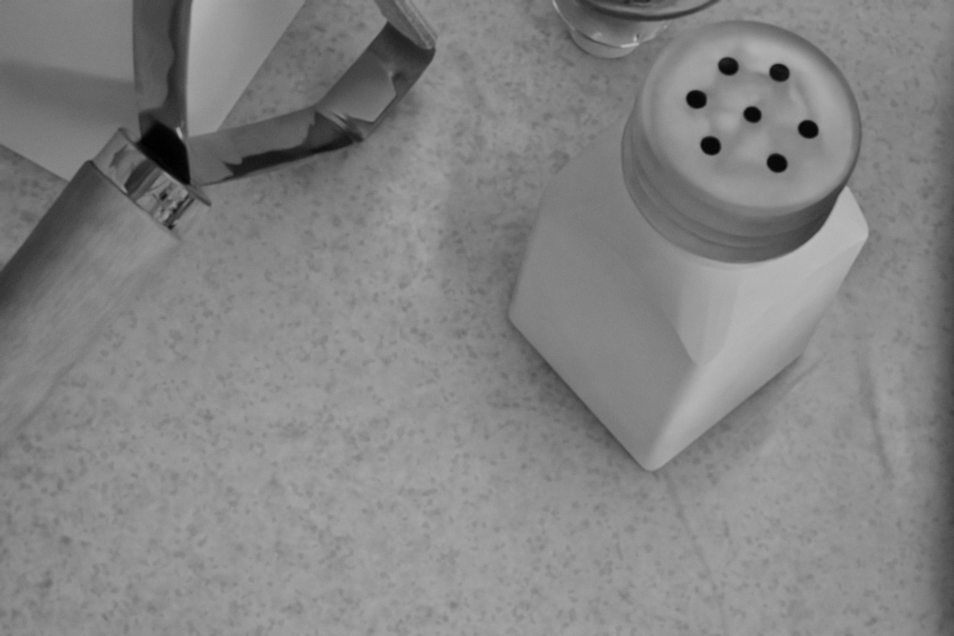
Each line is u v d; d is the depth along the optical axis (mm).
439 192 554
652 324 487
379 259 547
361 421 532
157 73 457
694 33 465
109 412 527
